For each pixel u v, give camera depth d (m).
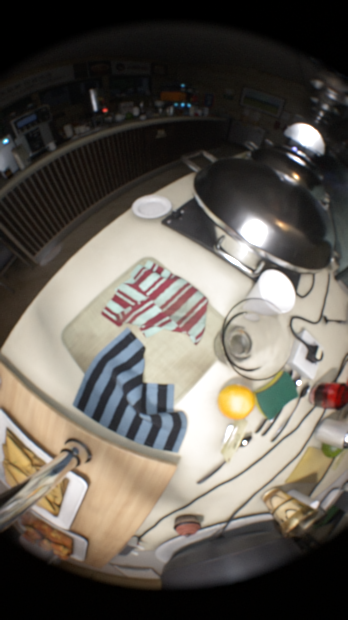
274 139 2.290
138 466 0.185
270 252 0.231
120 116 0.999
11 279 1.283
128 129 0.995
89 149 0.914
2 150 0.385
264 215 0.212
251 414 0.252
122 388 0.245
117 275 0.349
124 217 0.417
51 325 0.305
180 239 0.388
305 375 0.258
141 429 0.239
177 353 0.293
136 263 0.357
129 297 0.325
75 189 1.146
